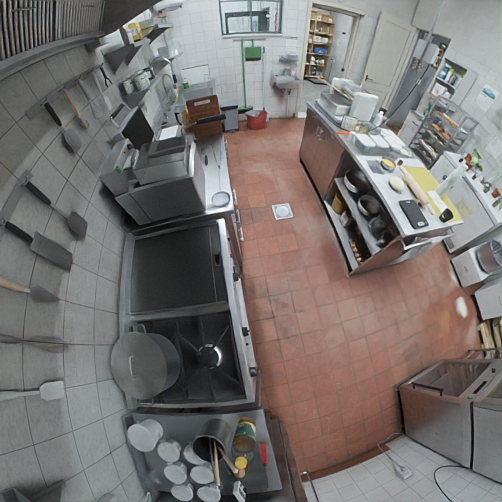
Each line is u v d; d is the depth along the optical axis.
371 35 1.484
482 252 1.260
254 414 0.560
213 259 0.871
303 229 1.927
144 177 0.737
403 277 1.680
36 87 0.223
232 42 1.647
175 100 1.745
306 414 1.180
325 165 1.714
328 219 1.982
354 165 1.503
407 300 1.571
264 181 2.229
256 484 0.406
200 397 0.653
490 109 0.873
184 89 1.862
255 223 1.960
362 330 1.476
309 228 1.932
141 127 0.855
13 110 0.176
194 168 0.757
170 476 0.367
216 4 1.090
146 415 0.529
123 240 0.866
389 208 0.991
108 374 0.517
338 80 1.312
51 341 0.326
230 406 0.692
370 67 1.926
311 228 1.933
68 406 0.282
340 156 1.403
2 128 0.162
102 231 0.696
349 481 0.685
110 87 0.653
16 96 0.165
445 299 1.540
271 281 1.692
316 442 1.053
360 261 1.590
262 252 1.817
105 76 0.547
